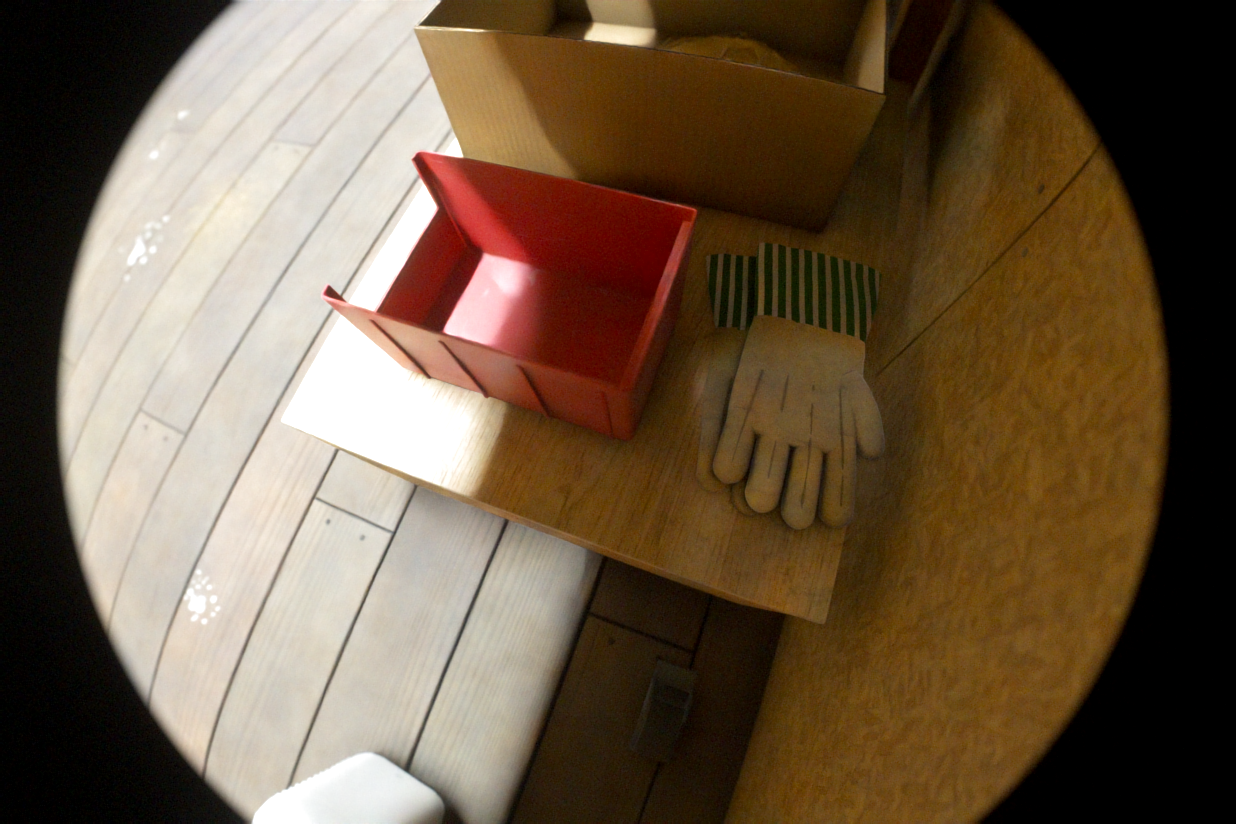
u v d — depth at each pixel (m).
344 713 0.543
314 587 0.598
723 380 0.417
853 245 0.467
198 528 0.632
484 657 0.561
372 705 0.545
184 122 0.986
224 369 0.727
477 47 0.388
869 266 0.458
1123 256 0.184
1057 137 0.256
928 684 0.248
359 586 0.597
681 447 0.404
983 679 0.206
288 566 0.609
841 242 0.469
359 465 0.655
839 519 0.357
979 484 0.268
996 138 0.351
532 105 0.433
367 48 1.010
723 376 0.419
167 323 0.766
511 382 0.358
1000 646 0.204
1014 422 0.251
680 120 0.404
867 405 0.382
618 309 0.450
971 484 0.276
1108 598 0.149
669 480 0.395
